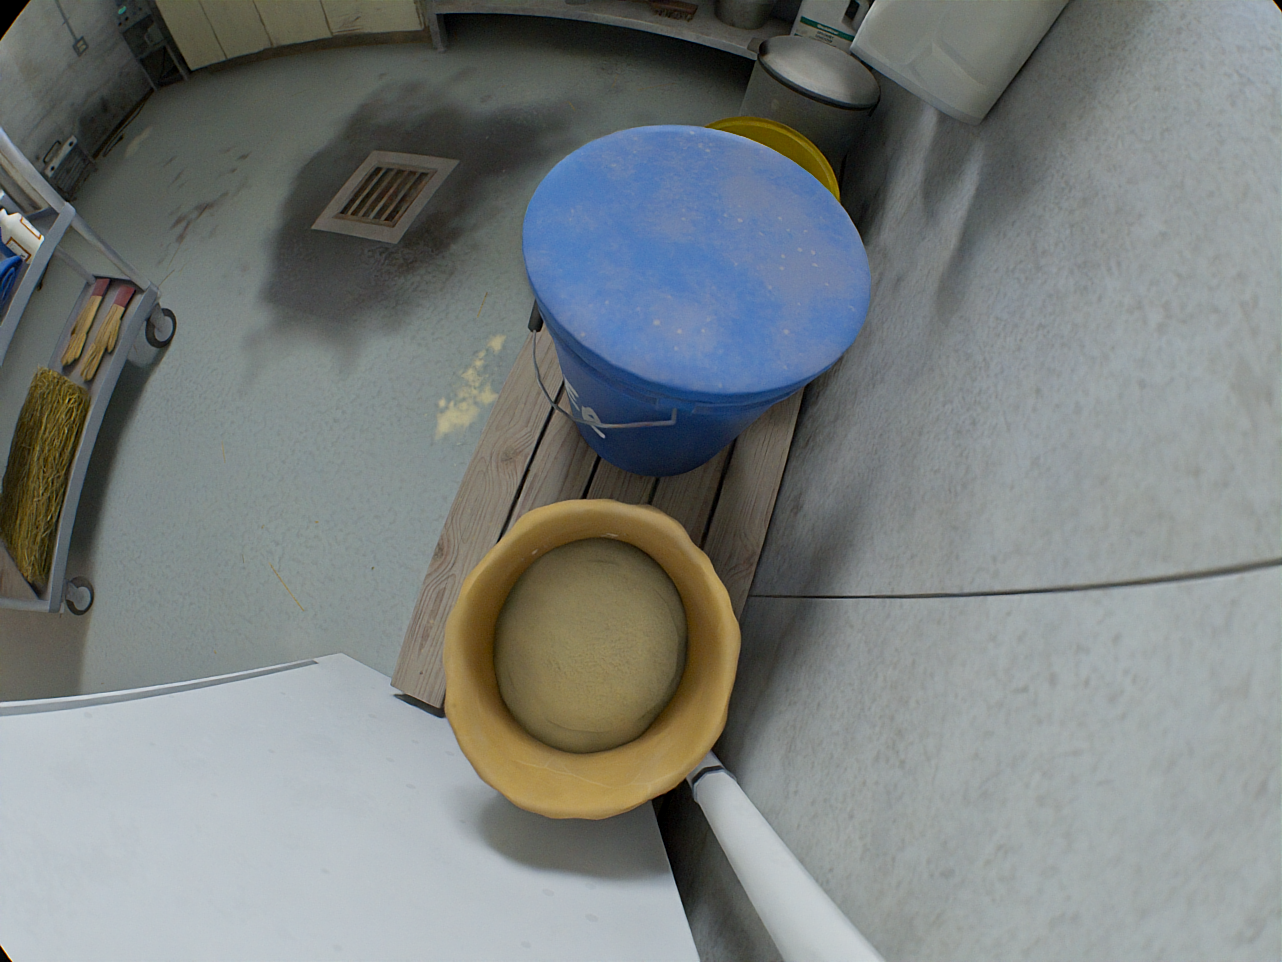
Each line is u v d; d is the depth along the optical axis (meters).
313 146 0.908
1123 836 0.090
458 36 1.052
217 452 0.737
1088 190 0.195
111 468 0.683
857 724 0.326
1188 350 0.123
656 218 0.374
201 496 0.716
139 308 0.605
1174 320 0.132
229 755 0.269
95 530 0.647
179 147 0.881
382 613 0.729
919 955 0.148
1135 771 0.102
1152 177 0.132
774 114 0.713
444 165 0.920
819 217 0.397
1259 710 0.054
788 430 0.753
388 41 1.016
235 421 0.754
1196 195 0.101
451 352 0.831
